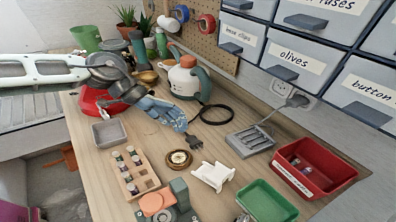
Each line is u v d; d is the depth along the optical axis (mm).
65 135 1025
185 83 596
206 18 515
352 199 491
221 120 588
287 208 378
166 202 276
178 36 815
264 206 392
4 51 882
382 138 366
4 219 789
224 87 714
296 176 385
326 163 428
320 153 431
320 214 623
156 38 830
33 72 316
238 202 382
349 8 194
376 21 184
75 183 1260
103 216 376
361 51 204
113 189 417
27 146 958
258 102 593
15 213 862
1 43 856
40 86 368
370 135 382
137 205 393
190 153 475
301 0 227
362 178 422
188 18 615
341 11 200
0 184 1032
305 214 385
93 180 433
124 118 588
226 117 599
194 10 634
